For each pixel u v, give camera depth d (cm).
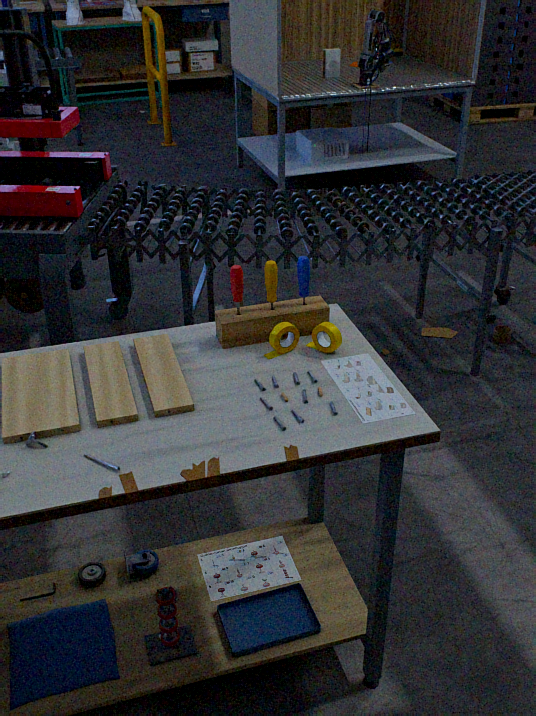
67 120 290.4
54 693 185.4
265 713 200.4
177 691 206.1
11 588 213.8
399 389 171.2
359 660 213.8
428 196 333.8
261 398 167.7
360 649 216.9
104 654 194.7
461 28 511.5
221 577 216.4
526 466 284.5
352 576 239.9
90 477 146.5
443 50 537.1
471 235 303.7
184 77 791.6
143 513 265.0
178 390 168.4
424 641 219.0
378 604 188.9
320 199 320.3
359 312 388.8
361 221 295.8
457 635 220.7
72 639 198.8
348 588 212.7
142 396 169.8
